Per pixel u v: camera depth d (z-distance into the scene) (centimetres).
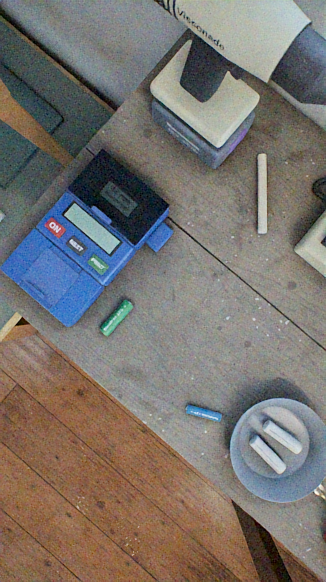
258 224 48.2
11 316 92.6
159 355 48.2
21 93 93.9
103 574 129.7
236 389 47.9
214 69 34.8
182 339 48.2
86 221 45.6
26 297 48.7
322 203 49.0
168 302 48.5
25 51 96.1
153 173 49.4
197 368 48.0
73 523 130.7
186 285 48.6
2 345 134.2
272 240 48.8
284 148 49.4
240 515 118.8
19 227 49.2
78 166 49.5
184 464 131.5
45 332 48.4
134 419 132.4
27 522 130.9
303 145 49.4
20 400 133.1
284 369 47.9
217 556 129.8
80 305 45.1
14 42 96.2
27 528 130.8
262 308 48.4
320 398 47.7
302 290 48.4
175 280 48.6
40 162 94.5
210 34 29.3
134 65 72.9
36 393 133.2
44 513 131.0
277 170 49.3
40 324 48.5
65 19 77.6
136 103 49.9
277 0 26.9
